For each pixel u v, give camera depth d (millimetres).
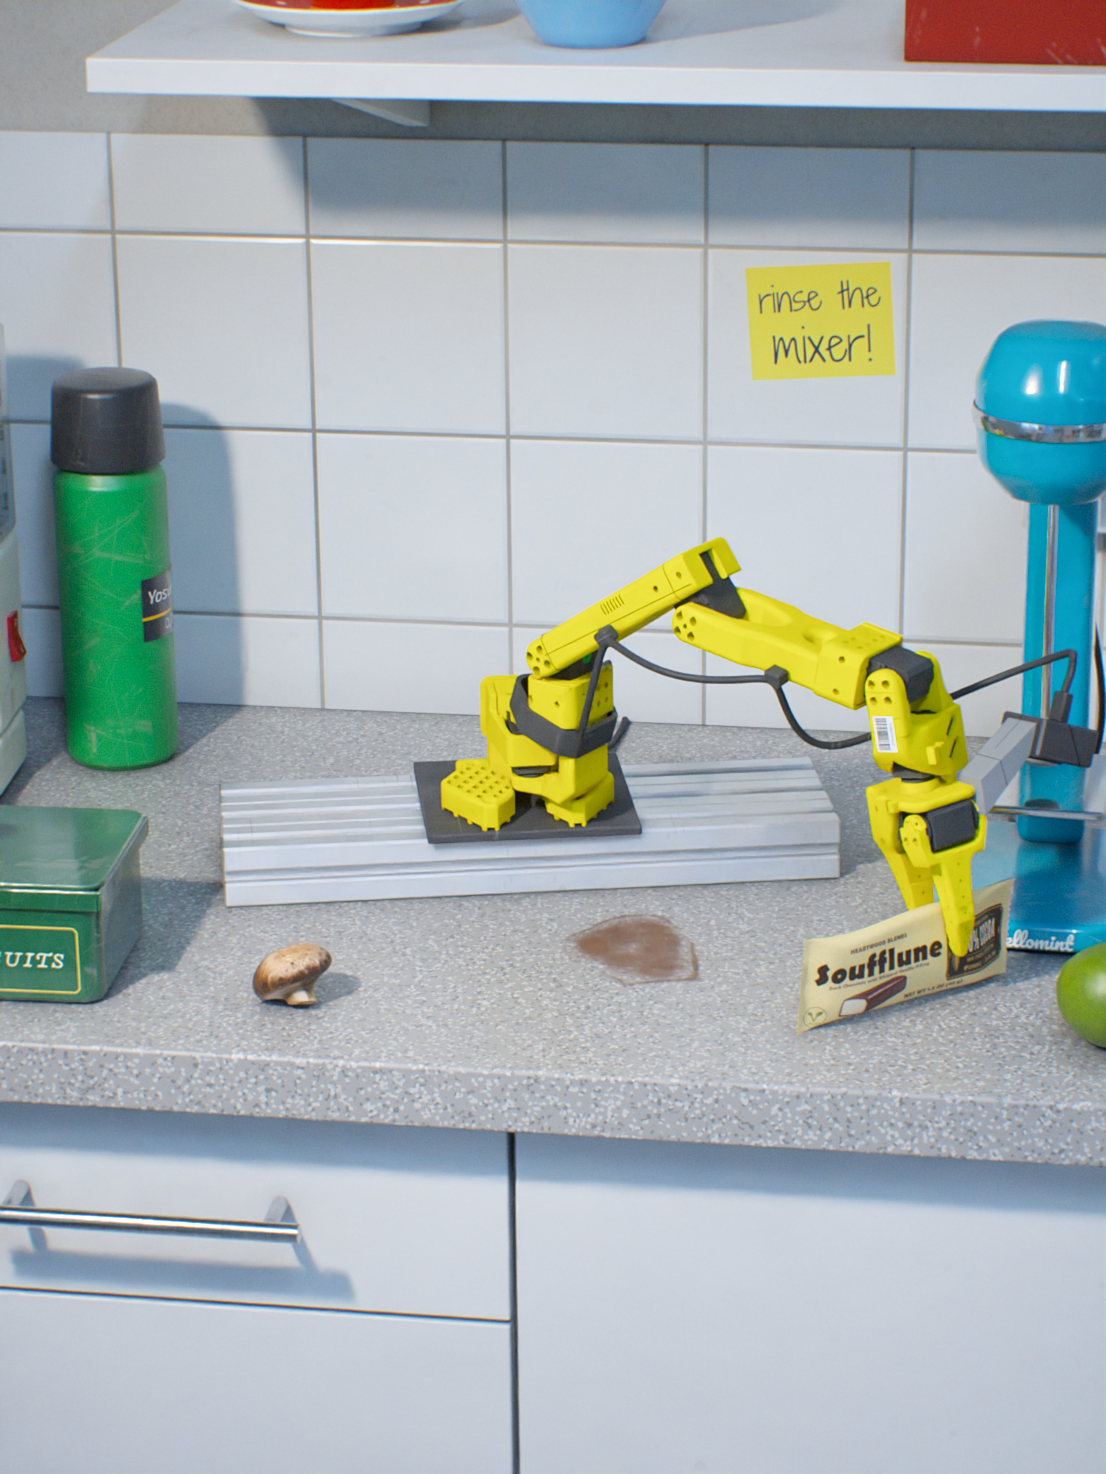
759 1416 2191
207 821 2469
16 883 2159
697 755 2581
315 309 2579
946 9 2186
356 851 2321
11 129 2577
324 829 2342
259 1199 2193
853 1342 2165
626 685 2639
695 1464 2209
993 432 2169
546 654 2261
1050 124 2465
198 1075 2126
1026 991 2192
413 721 2654
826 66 2189
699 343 2545
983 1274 2136
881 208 2494
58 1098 2145
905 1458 2185
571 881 2343
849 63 2199
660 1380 2193
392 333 2577
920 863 2142
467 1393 2217
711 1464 2207
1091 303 2494
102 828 2241
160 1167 2196
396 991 2201
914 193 2487
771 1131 2082
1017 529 2555
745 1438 2198
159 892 2352
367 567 2639
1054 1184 2110
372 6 2320
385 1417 2231
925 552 2571
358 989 2204
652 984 2207
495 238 2542
